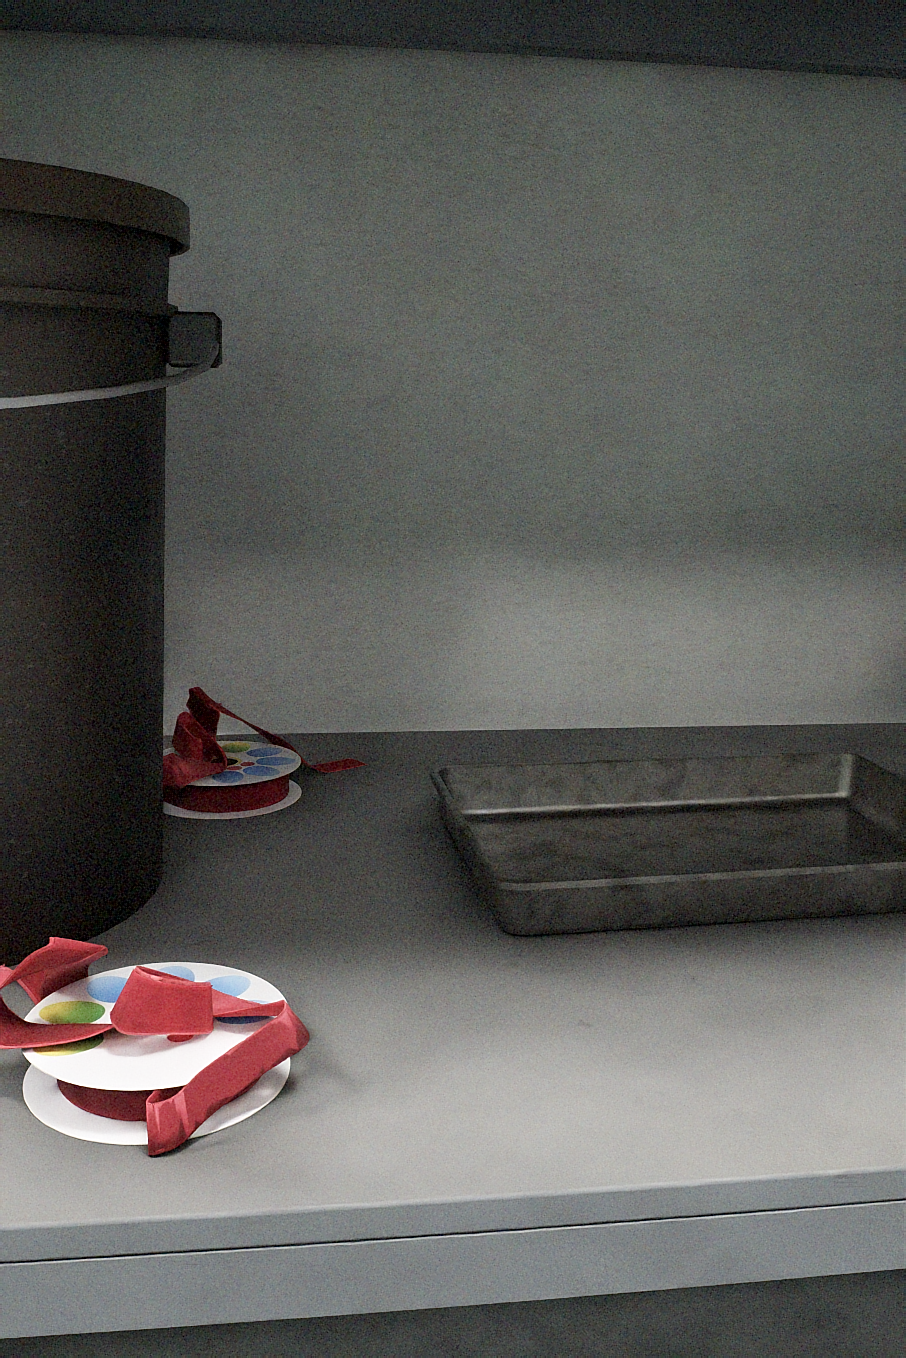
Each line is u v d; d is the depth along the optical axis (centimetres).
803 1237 47.0
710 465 108.9
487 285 103.0
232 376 102.0
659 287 104.9
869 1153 47.7
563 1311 66.8
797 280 106.3
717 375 107.2
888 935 67.3
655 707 113.1
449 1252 45.1
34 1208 43.6
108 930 66.1
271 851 77.9
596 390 106.1
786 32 94.7
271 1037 48.7
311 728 109.3
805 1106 50.9
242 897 70.8
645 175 102.8
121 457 61.7
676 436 107.9
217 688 107.5
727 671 113.3
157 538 66.9
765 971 62.9
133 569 64.1
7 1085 51.2
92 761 63.1
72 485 59.1
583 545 108.9
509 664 110.4
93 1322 43.8
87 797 63.2
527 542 108.2
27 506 57.4
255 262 100.3
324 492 105.0
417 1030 56.5
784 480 110.0
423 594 108.0
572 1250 45.8
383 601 107.7
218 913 68.6
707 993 60.4
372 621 108.0
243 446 103.3
